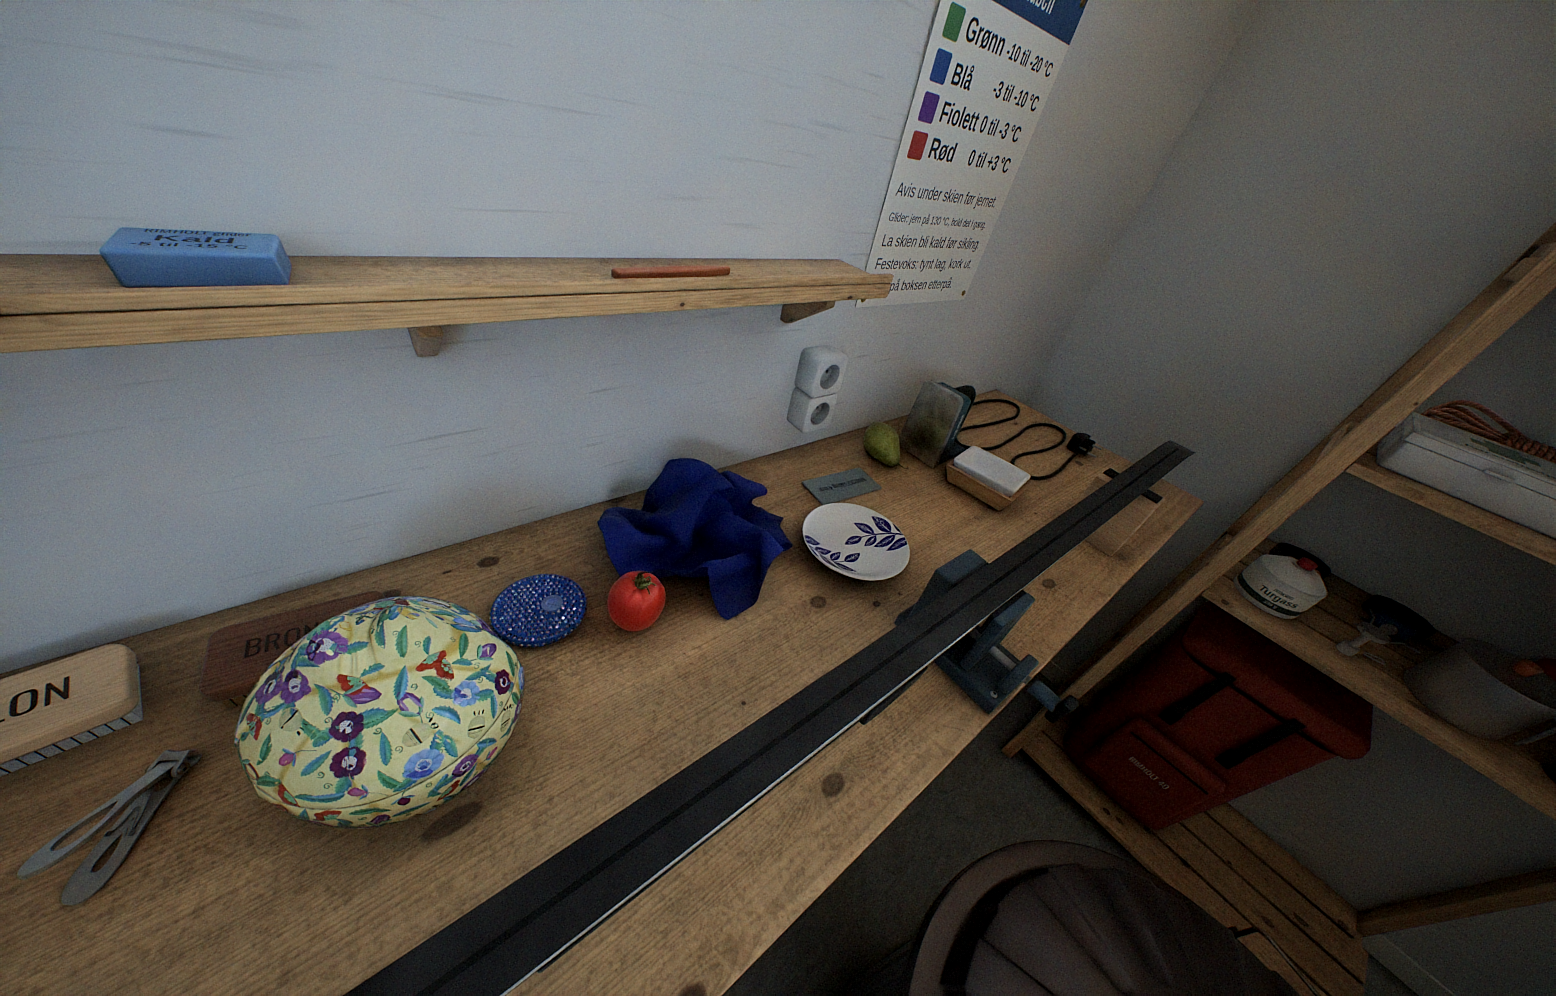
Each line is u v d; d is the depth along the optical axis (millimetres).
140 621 423
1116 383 1271
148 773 341
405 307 324
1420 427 721
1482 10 752
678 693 474
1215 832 1282
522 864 354
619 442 622
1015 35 615
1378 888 1165
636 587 480
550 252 445
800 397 759
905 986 517
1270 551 1060
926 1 520
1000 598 499
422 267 372
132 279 269
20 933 287
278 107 305
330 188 339
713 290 460
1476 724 752
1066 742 1377
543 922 253
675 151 459
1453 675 767
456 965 235
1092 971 486
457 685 325
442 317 340
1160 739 1118
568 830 374
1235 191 1008
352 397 420
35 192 272
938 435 852
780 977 982
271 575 465
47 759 350
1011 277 968
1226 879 1196
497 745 358
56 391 319
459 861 349
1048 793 1372
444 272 372
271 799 292
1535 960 1004
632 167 445
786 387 755
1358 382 957
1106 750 1219
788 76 480
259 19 282
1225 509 1175
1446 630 965
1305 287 974
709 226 523
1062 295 1161
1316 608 946
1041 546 577
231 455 393
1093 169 915
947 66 581
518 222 417
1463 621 945
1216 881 1189
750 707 476
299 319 296
